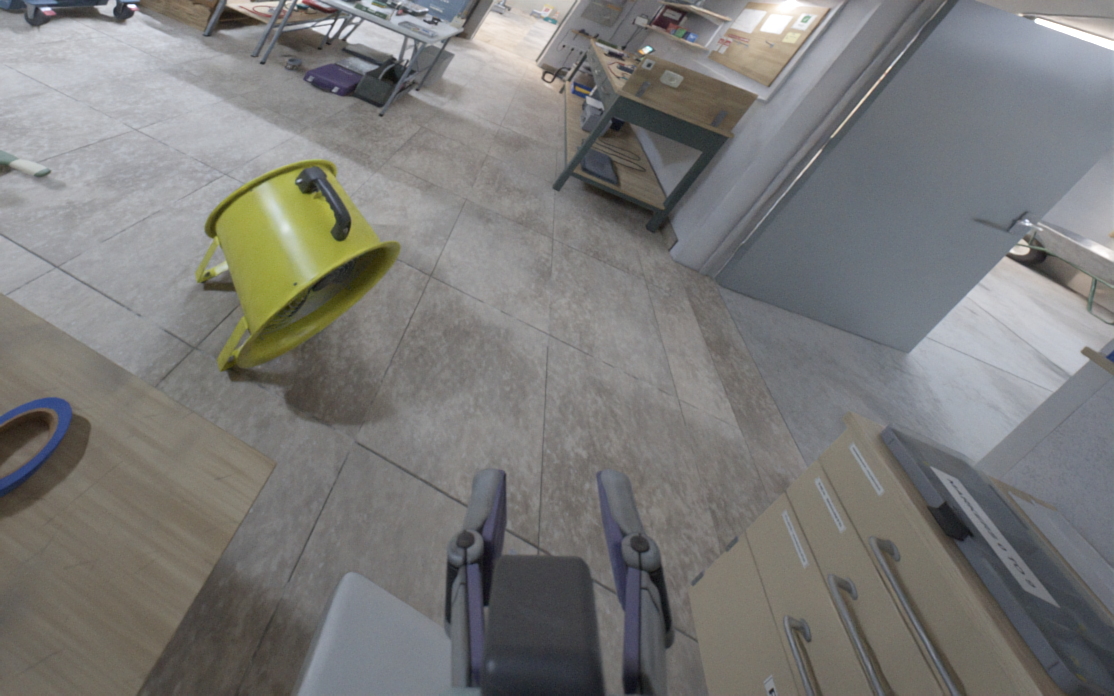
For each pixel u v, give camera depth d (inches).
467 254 53.59
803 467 40.88
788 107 65.47
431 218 58.06
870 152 61.26
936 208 61.93
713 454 39.01
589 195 81.17
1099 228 136.71
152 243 40.14
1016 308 100.80
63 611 8.55
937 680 17.35
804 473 25.56
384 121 81.65
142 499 10.36
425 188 64.53
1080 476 23.68
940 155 60.68
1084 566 20.28
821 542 22.99
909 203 62.08
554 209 71.70
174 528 10.09
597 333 48.33
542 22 379.15
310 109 76.14
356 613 10.79
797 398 49.22
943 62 58.63
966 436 52.77
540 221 66.63
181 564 9.62
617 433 37.81
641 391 42.89
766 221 64.85
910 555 19.87
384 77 101.25
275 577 23.31
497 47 193.16
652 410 41.24
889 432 23.47
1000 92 58.76
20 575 8.78
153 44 79.60
